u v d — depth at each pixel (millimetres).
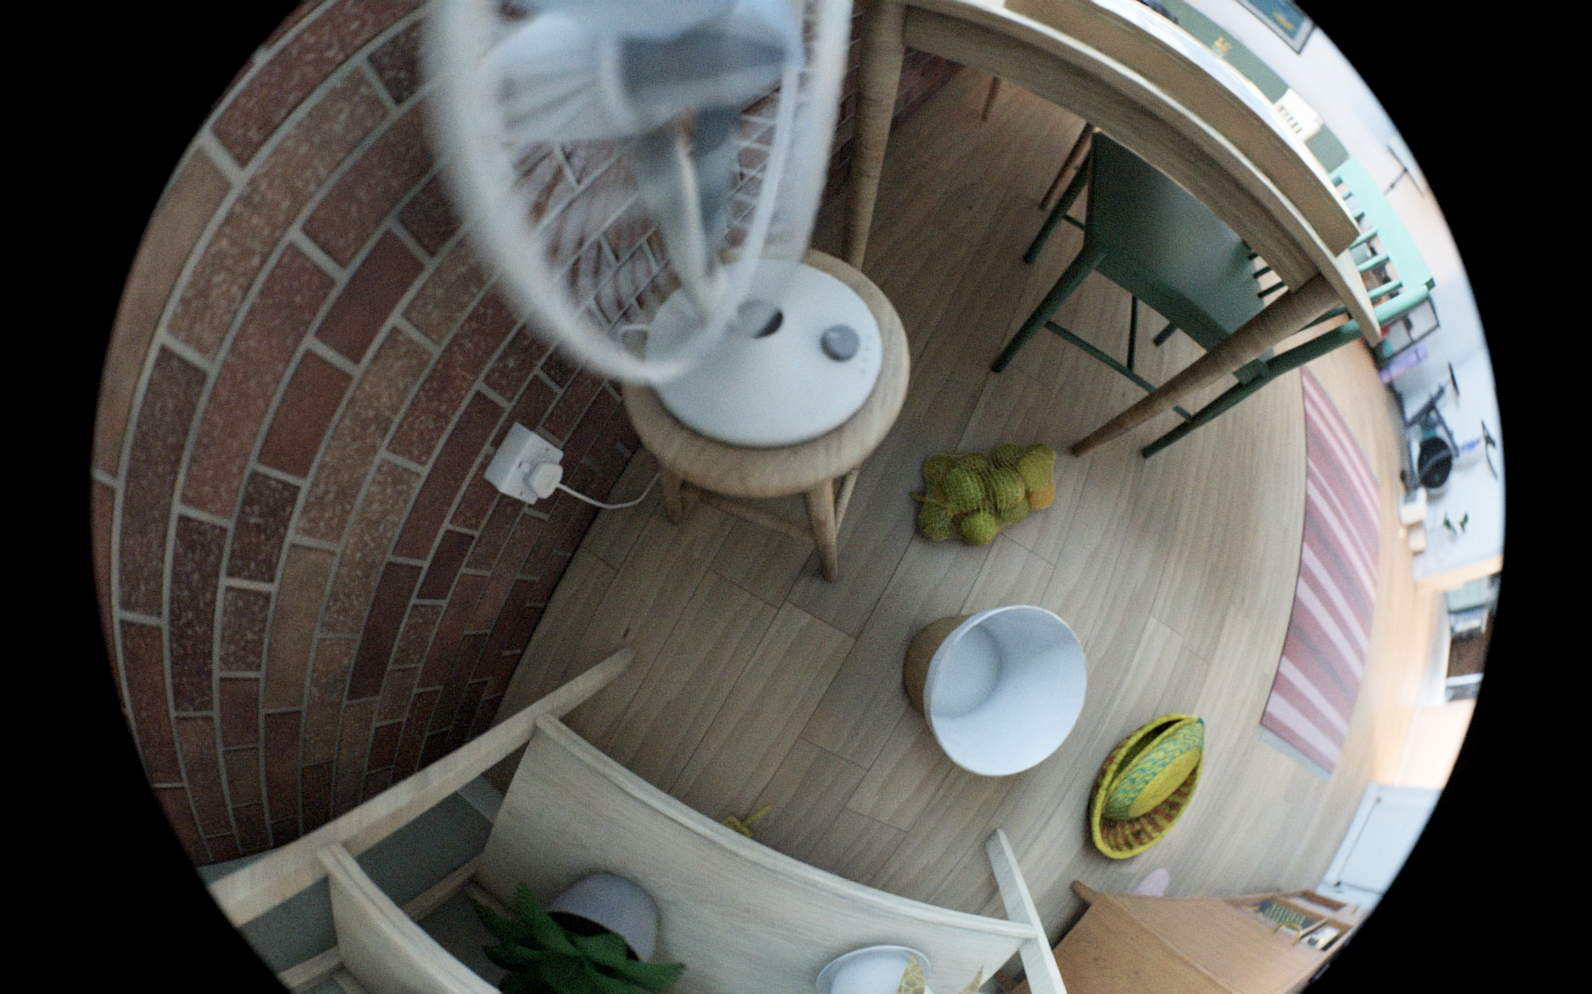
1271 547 827
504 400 480
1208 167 229
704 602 821
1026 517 851
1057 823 710
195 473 104
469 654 612
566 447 652
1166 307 510
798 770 755
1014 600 818
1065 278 587
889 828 725
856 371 402
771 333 435
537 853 447
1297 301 251
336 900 111
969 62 296
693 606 819
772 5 160
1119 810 621
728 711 779
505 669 748
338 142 114
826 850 716
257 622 194
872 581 828
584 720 770
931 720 530
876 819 730
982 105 1174
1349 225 109
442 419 392
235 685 154
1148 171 527
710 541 844
